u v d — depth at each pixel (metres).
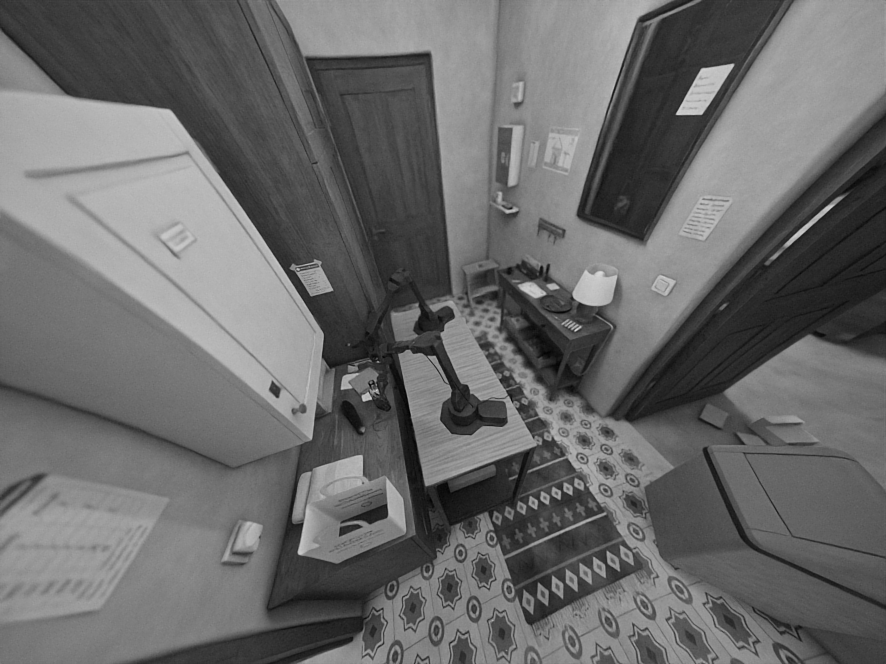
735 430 1.849
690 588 1.339
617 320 1.565
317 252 1.054
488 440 1.005
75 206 0.402
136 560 0.535
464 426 1.049
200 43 0.704
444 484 1.573
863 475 0.928
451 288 3.402
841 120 0.812
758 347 1.574
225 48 0.714
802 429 1.770
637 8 1.167
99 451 0.517
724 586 1.286
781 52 0.875
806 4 0.842
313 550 0.669
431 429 1.062
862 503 0.896
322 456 1.066
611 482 1.648
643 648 1.227
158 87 0.728
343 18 1.771
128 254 0.428
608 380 1.780
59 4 0.659
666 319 1.294
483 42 2.016
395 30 1.854
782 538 0.933
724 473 1.094
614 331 1.609
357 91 1.997
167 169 0.583
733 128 0.964
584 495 1.602
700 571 1.289
